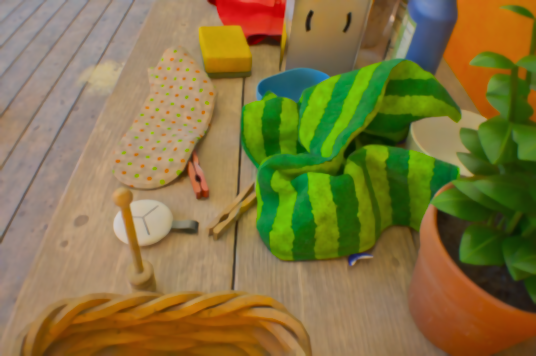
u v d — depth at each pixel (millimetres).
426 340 304
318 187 330
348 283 334
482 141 187
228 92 524
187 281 325
